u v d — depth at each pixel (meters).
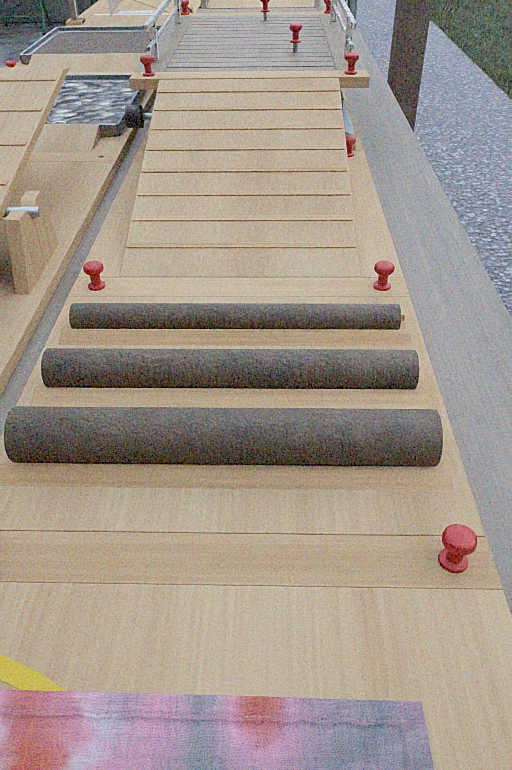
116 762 0.239
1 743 0.245
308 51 0.805
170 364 0.396
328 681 0.263
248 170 0.606
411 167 0.741
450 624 0.282
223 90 0.689
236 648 0.275
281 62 0.762
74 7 1.383
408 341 0.447
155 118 0.663
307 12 1.024
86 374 0.398
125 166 0.757
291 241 0.548
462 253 0.576
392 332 0.450
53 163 0.735
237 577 0.302
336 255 0.537
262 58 0.779
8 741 0.246
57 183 0.687
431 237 0.601
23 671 0.268
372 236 0.578
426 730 0.247
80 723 0.250
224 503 0.338
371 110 0.915
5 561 0.311
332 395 0.399
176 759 0.240
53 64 1.083
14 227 0.488
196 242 0.550
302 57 0.780
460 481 0.347
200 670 0.268
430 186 0.696
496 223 2.279
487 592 0.294
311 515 0.331
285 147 0.626
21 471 0.353
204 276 0.526
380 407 0.395
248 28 0.926
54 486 0.349
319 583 0.299
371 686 0.261
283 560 0.310
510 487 0.359
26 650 0.276
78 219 0.616
